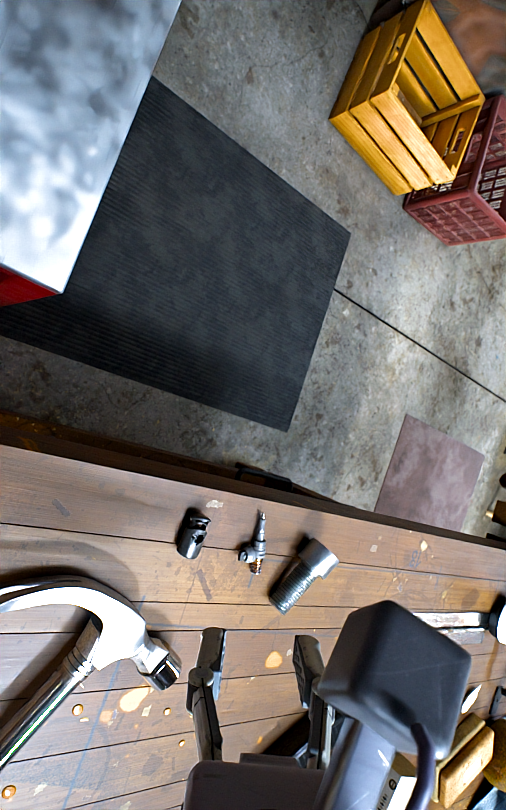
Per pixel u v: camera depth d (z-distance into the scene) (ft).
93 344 3.723
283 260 4.667
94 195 1.344
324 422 5.391
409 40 4.106
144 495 1.020
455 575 1.885
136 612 0.977
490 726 2.303
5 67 1.174
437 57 4.611
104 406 3.868
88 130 1.307
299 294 4.851
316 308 5.018
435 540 1.748
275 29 4.198
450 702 0.318
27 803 0.981
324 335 5.164
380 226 5.387
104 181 1.354
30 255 1.276
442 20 4.367
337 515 1.401
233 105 4.086
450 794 1.935
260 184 4.370
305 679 0.696
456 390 6.869
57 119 1.259
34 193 1.256
